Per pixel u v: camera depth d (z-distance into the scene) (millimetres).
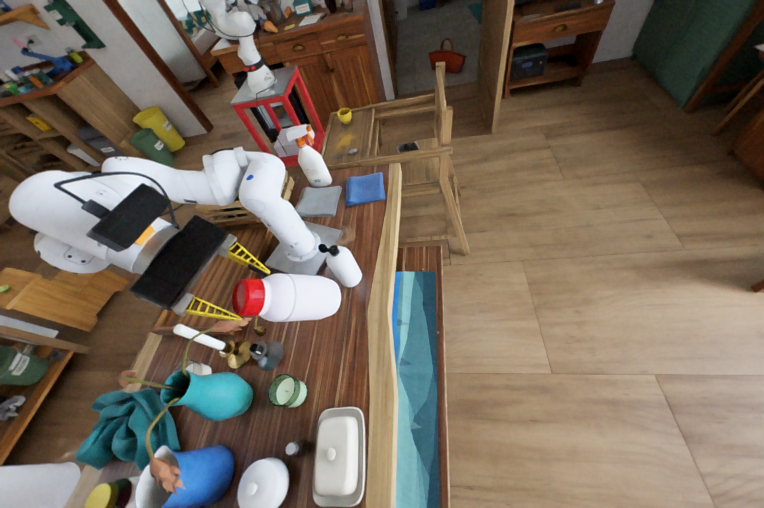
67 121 2775
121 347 1825
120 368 1737
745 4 1529
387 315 782
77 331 1978
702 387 1134
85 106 2586
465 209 1887
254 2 1899
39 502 1258
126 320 1944
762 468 982
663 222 1556
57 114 2704
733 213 1505
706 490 979
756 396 1087
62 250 367
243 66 2254
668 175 1717
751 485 965
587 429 1134
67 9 2319
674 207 1593
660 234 1522
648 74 2283
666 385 1161
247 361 787
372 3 2245
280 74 1959
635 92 2195
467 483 1116
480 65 2477
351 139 1321
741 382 1119
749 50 1690
